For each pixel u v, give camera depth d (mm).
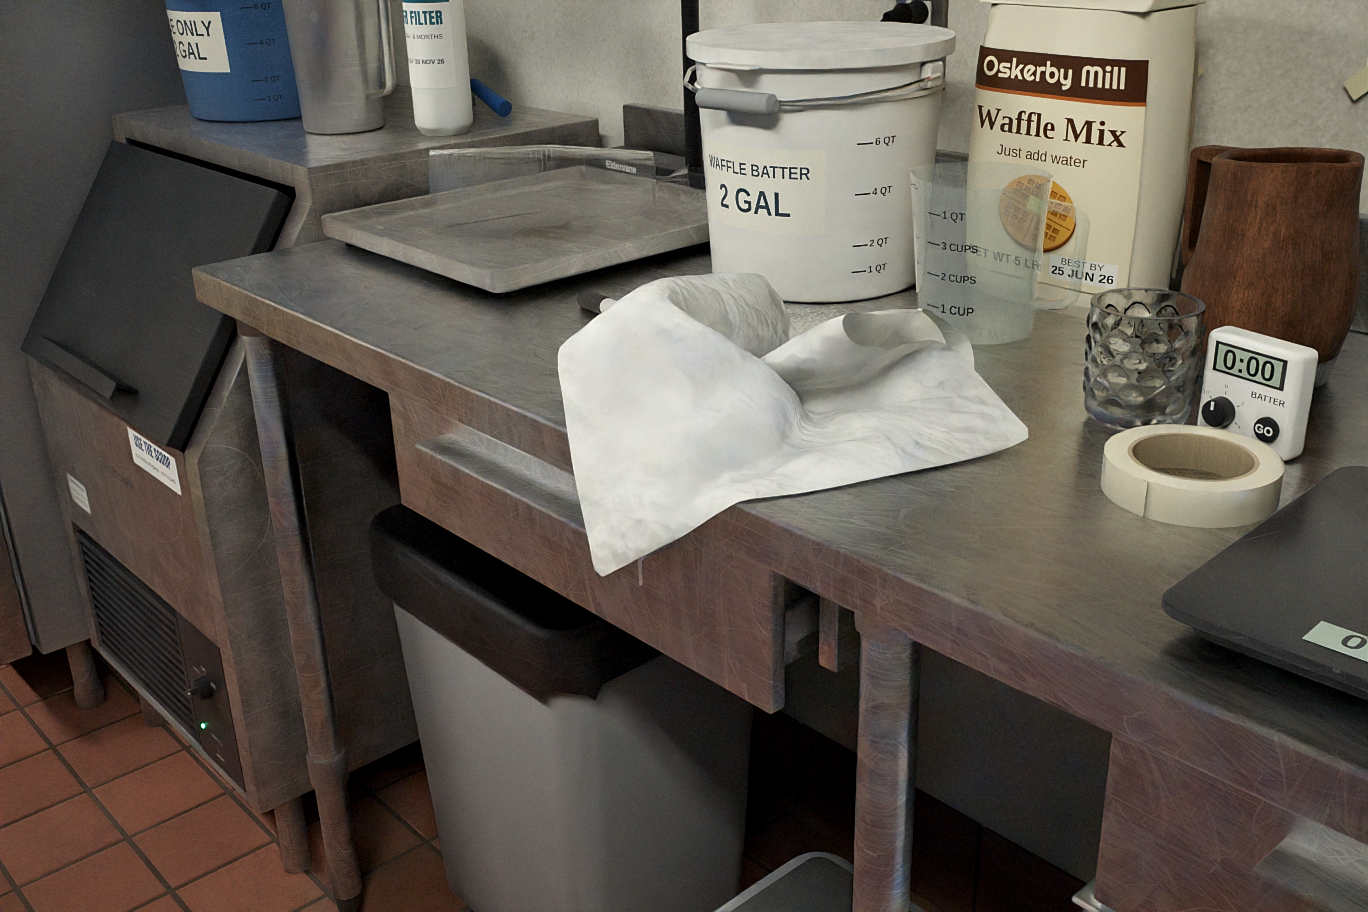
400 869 1935
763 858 1935
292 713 1806
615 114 1904
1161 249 1227
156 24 2057
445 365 1185
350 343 1273
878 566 829
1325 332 1042
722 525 931
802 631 1007
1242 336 953
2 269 2007
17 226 2004
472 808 1732
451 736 1708
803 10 1596
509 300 1362
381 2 1738
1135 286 1228
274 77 1900
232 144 1763
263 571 1717
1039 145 1233
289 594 1655
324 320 1317
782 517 890
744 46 1263
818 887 1555
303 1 1740
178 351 1678
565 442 1047
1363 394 1063
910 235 1327
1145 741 715
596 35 1887
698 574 987
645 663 1516
